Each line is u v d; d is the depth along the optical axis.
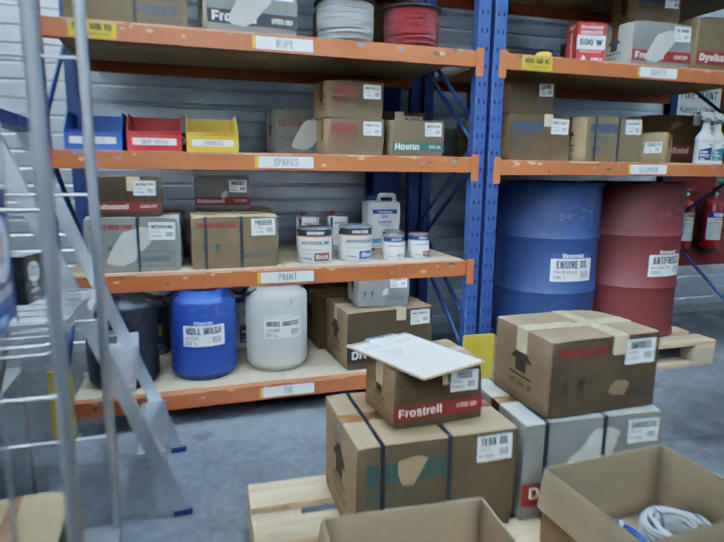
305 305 2.653
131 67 2.742
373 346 1.582
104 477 1.976
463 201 3.642
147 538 1.656
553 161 2.680
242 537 1.665
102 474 1.995
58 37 1.997
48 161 0.837
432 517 1.326
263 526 1.489
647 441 1.588
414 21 2.475
